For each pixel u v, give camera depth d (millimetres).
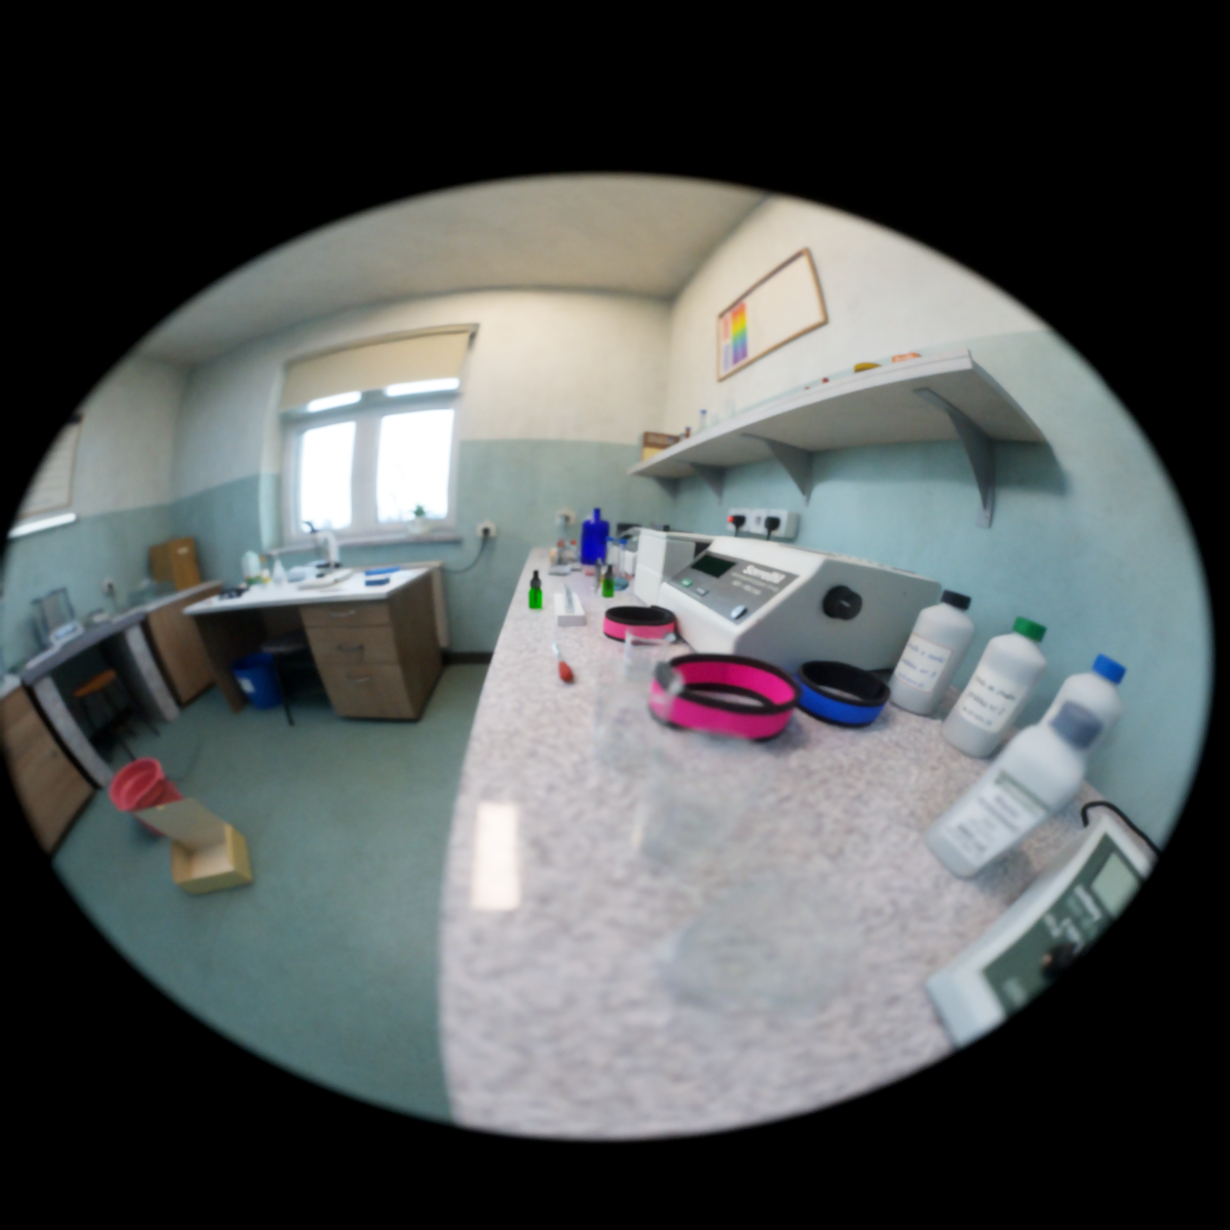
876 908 106
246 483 1223
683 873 149
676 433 1394
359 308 694
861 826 170
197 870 433
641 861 158
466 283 723
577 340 1157
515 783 213
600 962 96
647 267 646
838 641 367
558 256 546
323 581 1192
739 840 171
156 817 385
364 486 1623
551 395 1358
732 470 995
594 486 1685
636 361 1274
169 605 1049
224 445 1008
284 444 1300
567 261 600
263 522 1415
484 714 288
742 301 532
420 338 1005
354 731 1361
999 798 101
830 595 326
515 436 1470
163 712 1001
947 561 378
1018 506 222
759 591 361
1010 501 232
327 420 1287
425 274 541
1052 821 110
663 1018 64
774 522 757
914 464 377
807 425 450
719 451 802
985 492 263
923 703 299
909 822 164
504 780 215
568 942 107
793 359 524
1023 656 173
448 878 135
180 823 460
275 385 899
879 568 325
